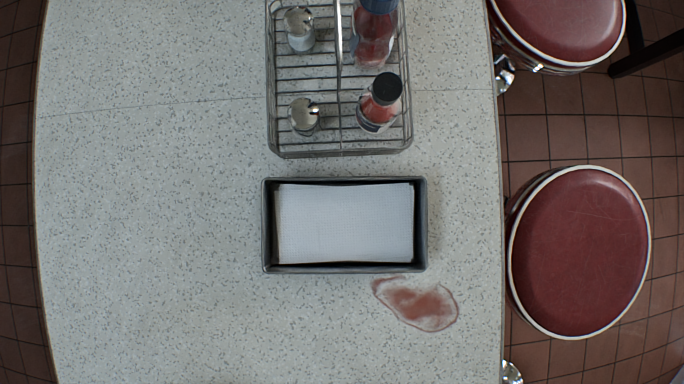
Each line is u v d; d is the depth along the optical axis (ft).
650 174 5.048
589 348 4.979
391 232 1.991
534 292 2.851
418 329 2.047
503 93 5.084
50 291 2.056
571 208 2.872
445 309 2.049
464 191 2.067
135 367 2.043
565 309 2.848
